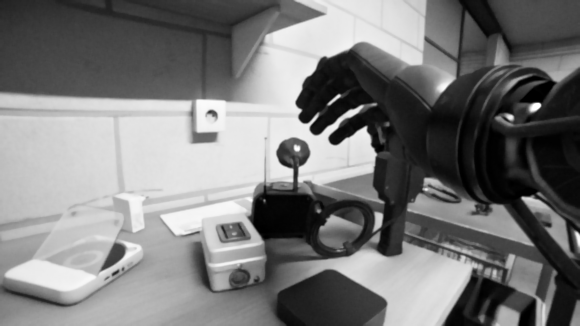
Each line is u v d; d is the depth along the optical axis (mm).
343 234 554
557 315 442
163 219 575
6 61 427
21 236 476
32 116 460
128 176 596
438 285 374
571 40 3433
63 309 296
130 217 501
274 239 522
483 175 138
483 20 2771
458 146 139
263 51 795
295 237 535
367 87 226
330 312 284
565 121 85
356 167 1245
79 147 517
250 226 414
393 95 189
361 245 460
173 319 294
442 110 153
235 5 560
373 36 1178
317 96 393
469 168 138
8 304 302
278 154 555
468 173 141
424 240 1180
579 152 89
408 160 262
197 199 731
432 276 398
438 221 616
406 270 417
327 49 985
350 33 1063
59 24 463
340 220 630
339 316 278
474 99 135
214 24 674
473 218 670
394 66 201
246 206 688
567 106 96
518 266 1924
